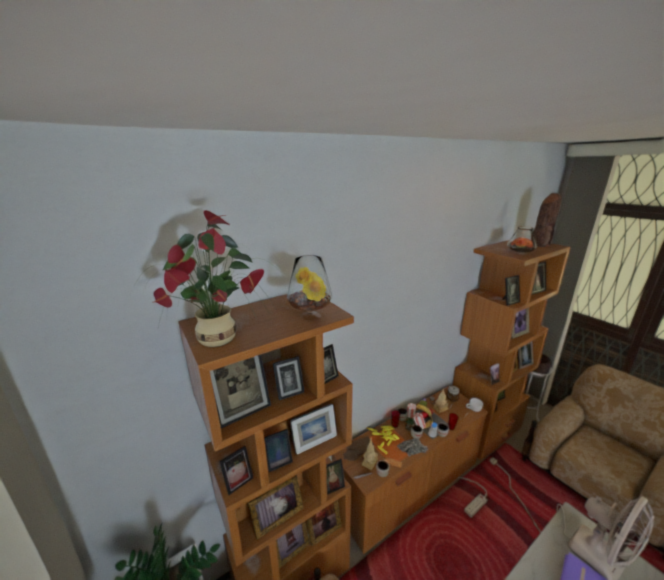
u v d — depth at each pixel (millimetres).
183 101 695
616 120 1205
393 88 590
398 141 1928
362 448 2432
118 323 1395
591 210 2965
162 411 1627
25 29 327
